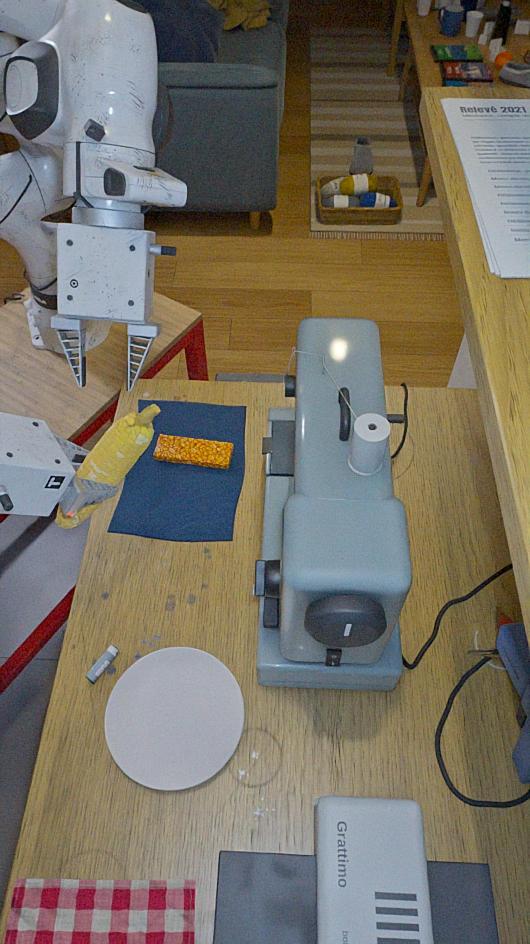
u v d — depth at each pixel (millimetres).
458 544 920
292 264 2477
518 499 394
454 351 2192
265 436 1038
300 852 700
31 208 1087
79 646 838
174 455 999
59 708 792
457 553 911
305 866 666
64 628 1630
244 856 672
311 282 2412
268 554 829
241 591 881
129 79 581
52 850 703
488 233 546
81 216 624
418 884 624
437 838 706
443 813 720
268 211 2685
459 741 765
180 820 719
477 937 629
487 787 735
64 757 759
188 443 1012
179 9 2260
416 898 617
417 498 966
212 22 2356
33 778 746
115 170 578
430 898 649
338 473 639
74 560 1742
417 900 616
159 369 1373
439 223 2614
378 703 792
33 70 604
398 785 738
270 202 2439
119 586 887
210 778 744
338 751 760
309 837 708
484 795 730
